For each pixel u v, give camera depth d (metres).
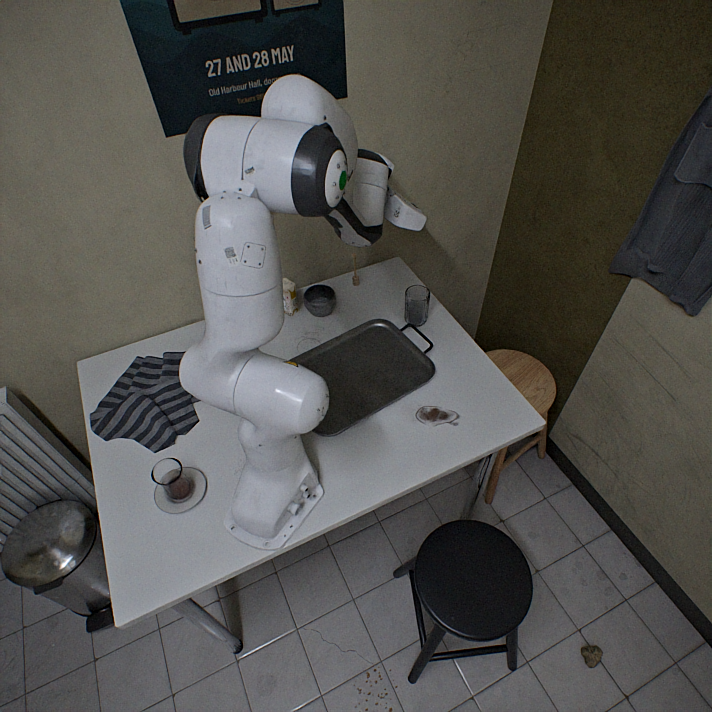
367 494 1.006
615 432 1.502
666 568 1.518
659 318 1.208
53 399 1.327
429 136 1.269
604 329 1.388
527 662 1.451
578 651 1.467
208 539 0.953
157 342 1.296
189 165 0.602
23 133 0.880
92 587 1.417
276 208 0.610
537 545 1.671
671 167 1.011
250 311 0.618
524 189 1.476
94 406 1.166
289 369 0.717
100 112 0.910
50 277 1.087
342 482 1.024
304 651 1.482
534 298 1.622
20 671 1.466
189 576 0.909
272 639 1.505
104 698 1.417
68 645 1.507
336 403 1.151
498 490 1.803
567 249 1.405
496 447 1.072
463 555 1.213
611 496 1.634
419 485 1.026
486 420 1.115
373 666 1.453
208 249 0.570
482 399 1.153
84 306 1.174
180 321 1.332
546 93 1.270
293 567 1.642
